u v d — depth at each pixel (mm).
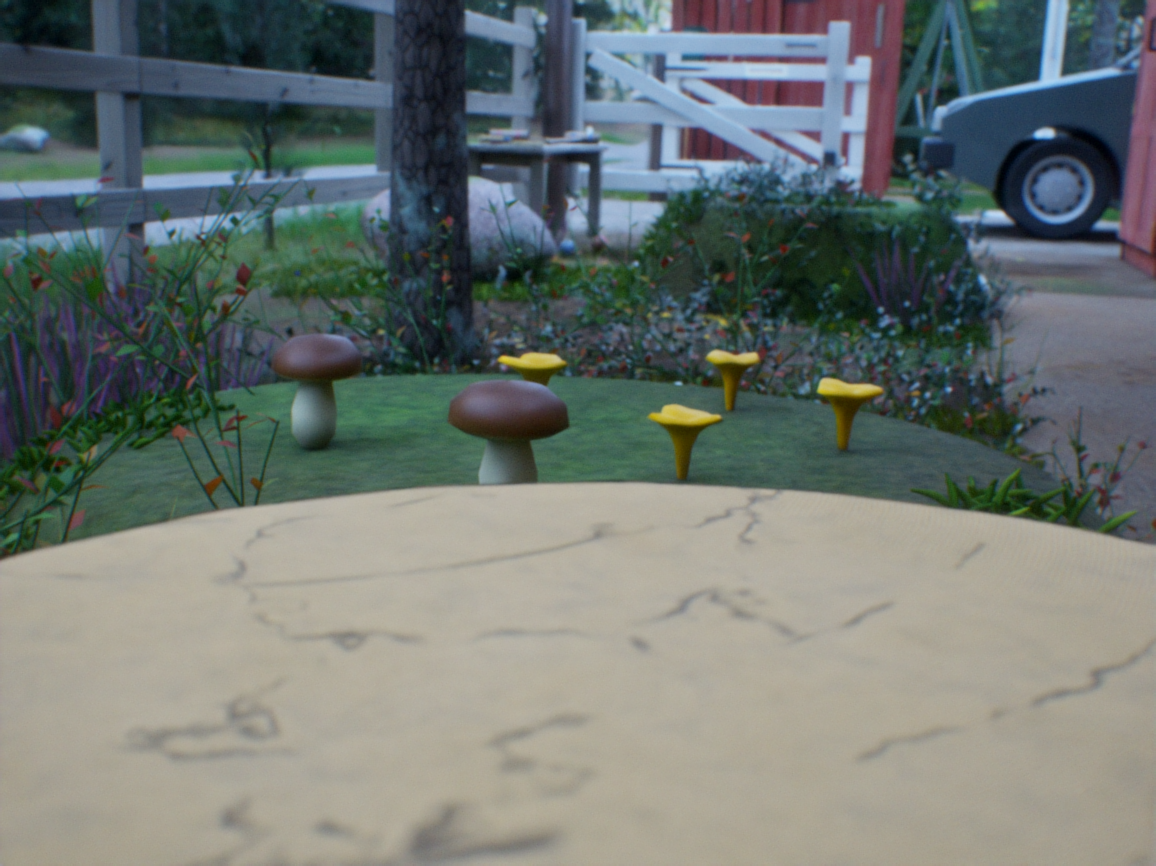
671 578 367
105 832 228
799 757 264
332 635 318
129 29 3553
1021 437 2572
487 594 349
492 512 423
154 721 270
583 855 226
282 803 240
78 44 15517
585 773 254
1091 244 7534
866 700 292
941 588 366
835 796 249
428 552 382
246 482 1068
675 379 2848
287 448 1183
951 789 253
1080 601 359
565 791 247
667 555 386
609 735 271
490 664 304
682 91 10623
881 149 10555
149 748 259
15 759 253
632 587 358
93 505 1024
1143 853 233
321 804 240
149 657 302
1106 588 371
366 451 1181
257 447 1183
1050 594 364
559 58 7172
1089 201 7594
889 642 326
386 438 1232
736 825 237
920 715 285
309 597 343
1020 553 399
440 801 242
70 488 871
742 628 331
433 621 329
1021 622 342
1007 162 8971
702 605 347
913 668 310
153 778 247
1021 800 250
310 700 282
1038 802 249
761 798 247
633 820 238
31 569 357
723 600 351
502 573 366
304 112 26110
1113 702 295
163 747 259
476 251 4701
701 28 10411
